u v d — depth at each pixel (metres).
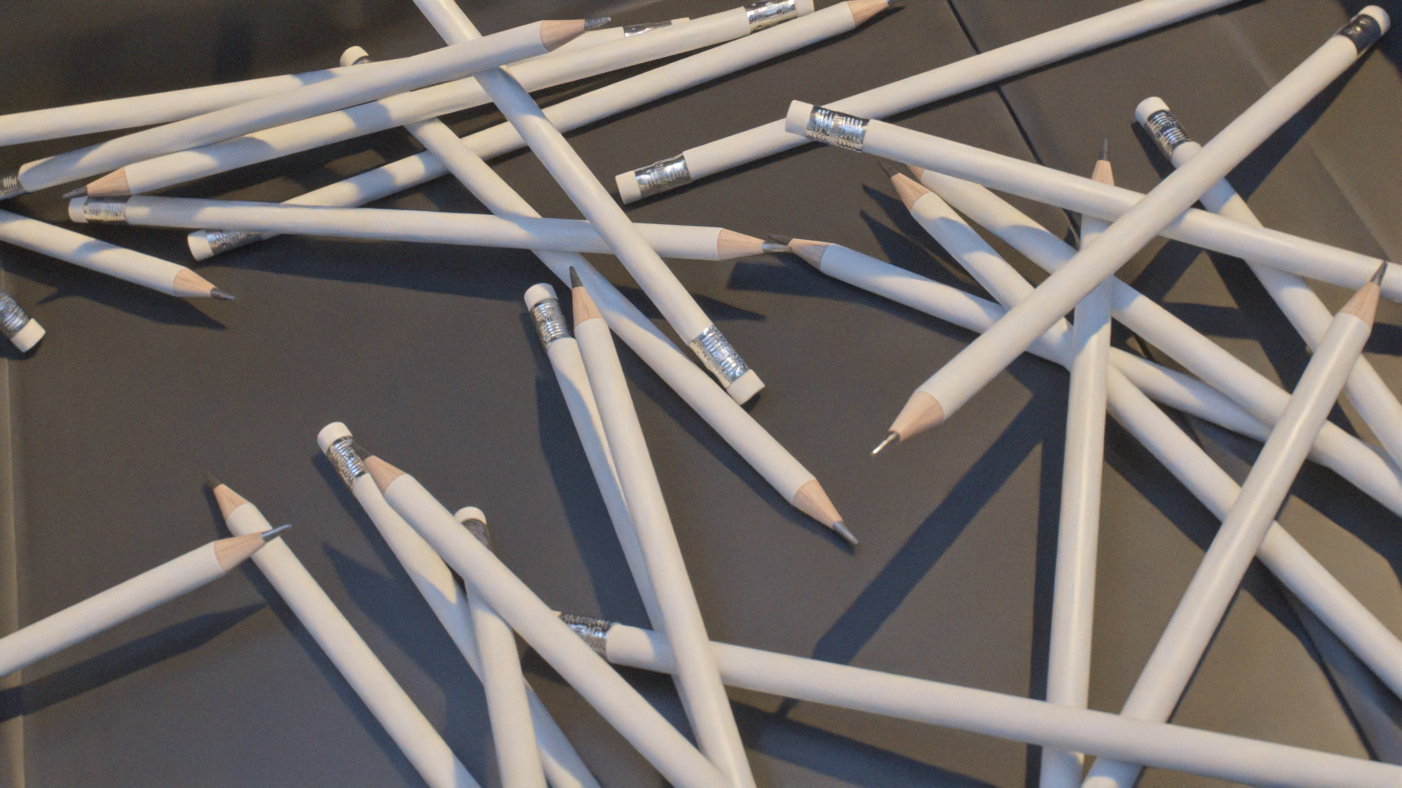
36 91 0.510
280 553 0.429
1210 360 0.403
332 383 0.466
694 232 0.446
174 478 0.457
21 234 0.505
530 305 0.461
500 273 0.477
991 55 0.480
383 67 0.458
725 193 0.479
